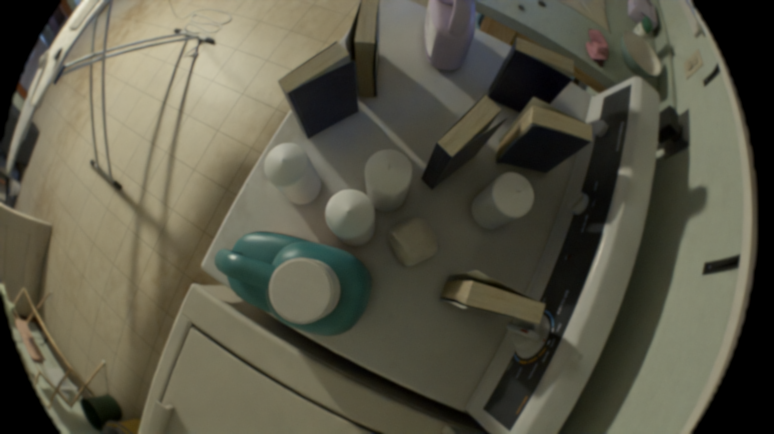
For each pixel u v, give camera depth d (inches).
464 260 24.18
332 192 25.01
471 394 22.49
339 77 20.23
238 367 22.67
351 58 22.12
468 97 26.34
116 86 67.26
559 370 16.84
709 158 16.51
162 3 72.15
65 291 58.09
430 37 23.95
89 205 61.81
